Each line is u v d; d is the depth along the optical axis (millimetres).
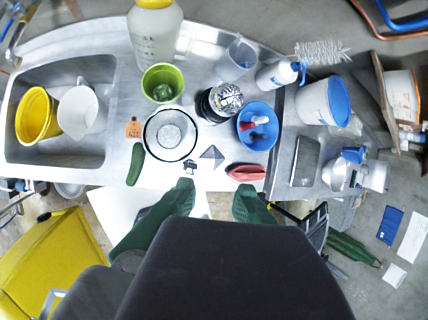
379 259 1037
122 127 437
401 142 369
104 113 533
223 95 343
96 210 541
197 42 432
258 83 515
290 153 622
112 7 219
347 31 168
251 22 309
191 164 478
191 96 476
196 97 481
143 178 492
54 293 259
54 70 349
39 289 360
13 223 884
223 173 570
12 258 330
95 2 167
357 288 1221
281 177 634
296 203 1988
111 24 292
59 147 598
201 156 518
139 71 409
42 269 476
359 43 177
